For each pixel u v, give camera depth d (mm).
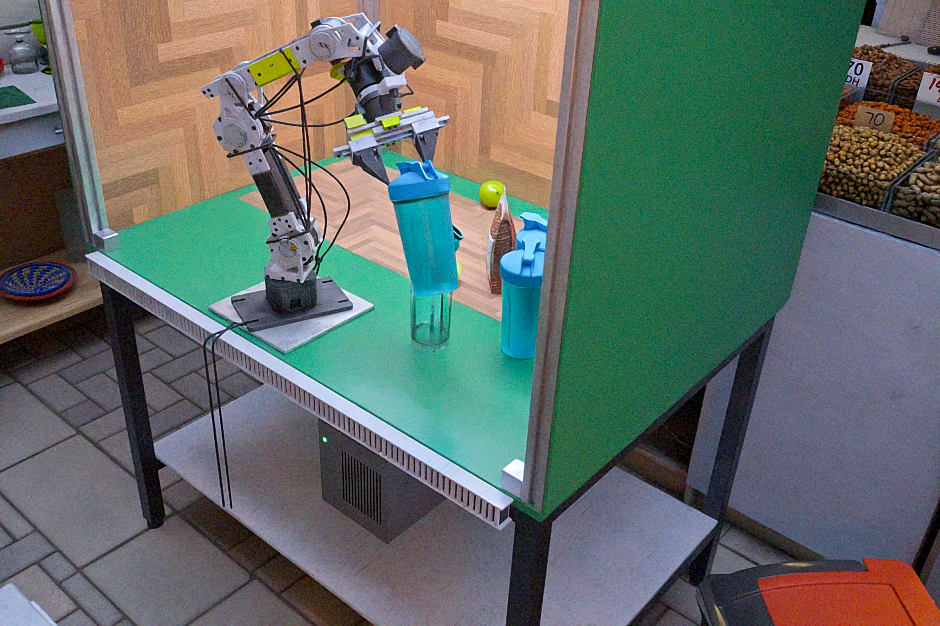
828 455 2197
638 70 1084
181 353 3141
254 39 2171
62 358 3083
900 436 2057
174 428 2803
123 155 2015
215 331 1741
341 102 2463
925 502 2076
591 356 1274
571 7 1003
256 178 1641
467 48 2248
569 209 1109
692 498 2582
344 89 2454
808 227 2018
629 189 1178
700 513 2239
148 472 2341
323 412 1590
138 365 2192
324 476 2175
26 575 2281
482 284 1934
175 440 2388
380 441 1510
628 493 2290
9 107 2603
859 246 1958
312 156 2453
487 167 2350
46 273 3101
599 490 2294
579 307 1191
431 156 1512
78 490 2549
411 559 2070
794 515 2326
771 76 1410
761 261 1700
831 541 2282
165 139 2083
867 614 1649
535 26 2095
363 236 2101
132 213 2087
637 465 2702
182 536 2419
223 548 2393
